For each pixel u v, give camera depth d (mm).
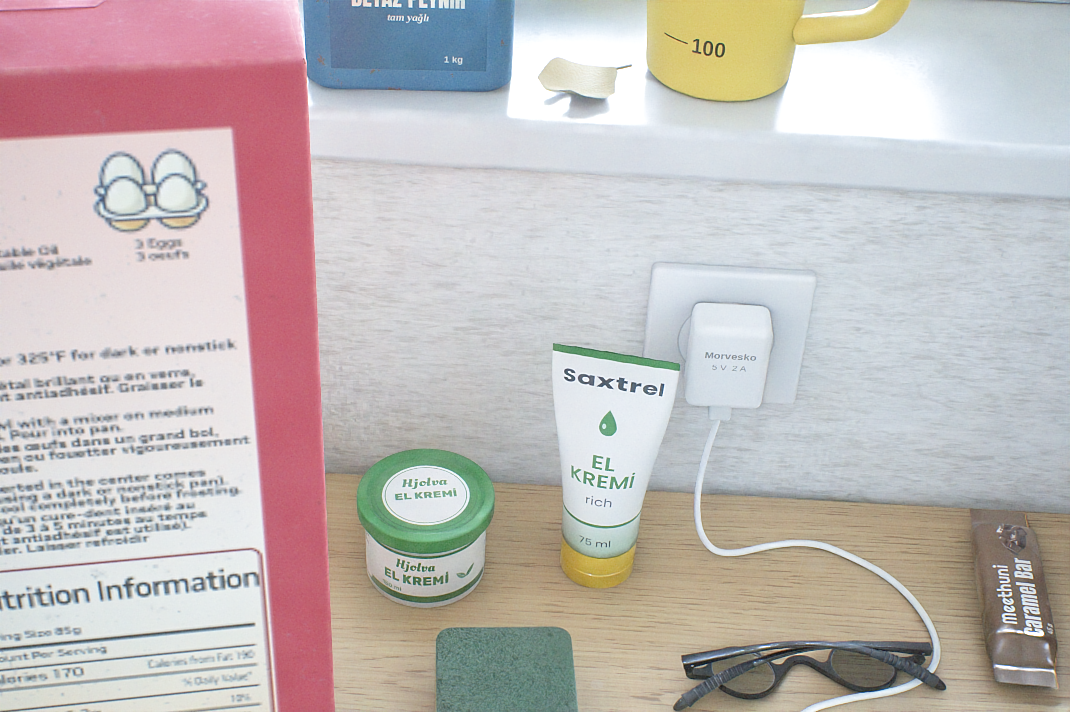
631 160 805
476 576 864
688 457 935
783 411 912
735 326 839
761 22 788
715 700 817
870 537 913
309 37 795
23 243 474
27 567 549
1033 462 929
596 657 836
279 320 506
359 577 872
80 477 530
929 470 935
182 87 453
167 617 574
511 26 797
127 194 470
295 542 563
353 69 801
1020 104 827
